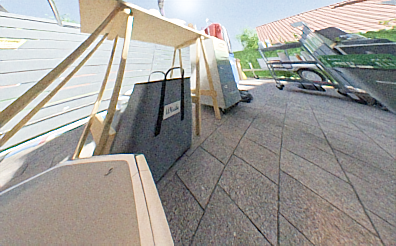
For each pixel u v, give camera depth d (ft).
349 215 1.303
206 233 1.079
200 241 1.053
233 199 1.237
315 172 1.597
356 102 5.304
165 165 1.512
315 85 7.374
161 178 1.469
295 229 1.134
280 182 1.408
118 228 0.306
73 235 0.328
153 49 8.009
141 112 1.487
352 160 1.926
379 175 1.799
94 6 1.821
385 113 4.486
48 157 2.768
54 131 4.431
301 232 1.130
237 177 1.400
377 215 1.371
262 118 2.723
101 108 5.107
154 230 0.291
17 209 0.458
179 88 2.033
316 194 1.381
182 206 1.218
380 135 2.835
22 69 4.484
